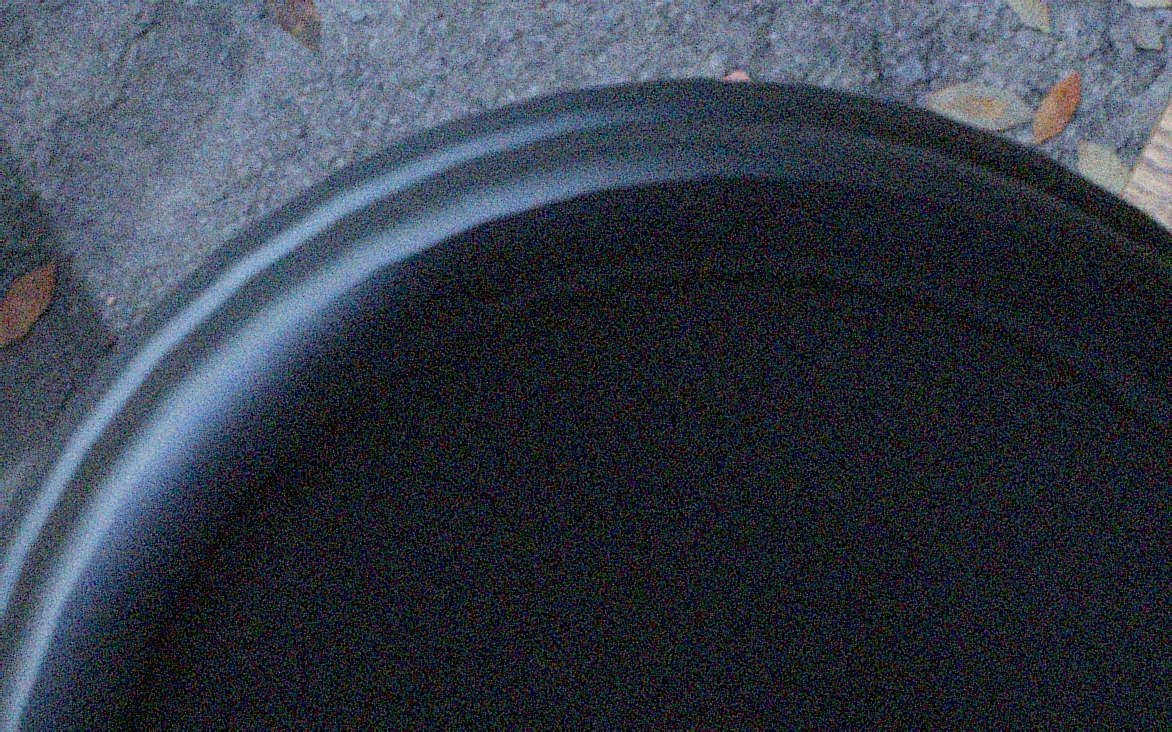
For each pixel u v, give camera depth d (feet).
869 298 0.272
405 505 0.272
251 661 0.272
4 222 5.115
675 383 0.272
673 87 0.305
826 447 0.271
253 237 0.303
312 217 0.295
